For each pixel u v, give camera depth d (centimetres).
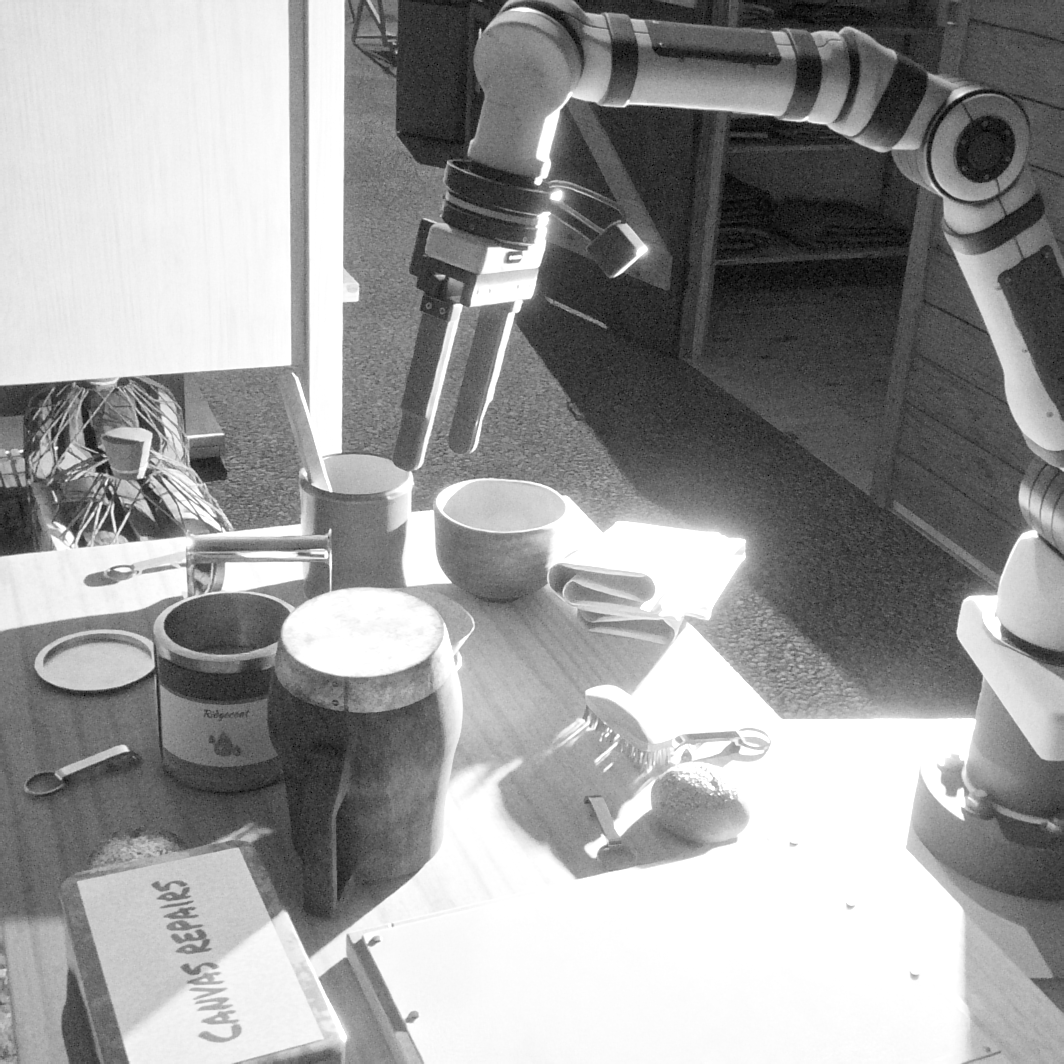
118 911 92.7
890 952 99.6
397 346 448.0
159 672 113.0
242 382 413.7
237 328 197.8
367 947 97.2
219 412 393.1
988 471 326.1
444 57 698.1
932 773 123.5
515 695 129.4
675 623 138.4
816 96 92.4
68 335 190.3
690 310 446.5
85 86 179.2
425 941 98.0
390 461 142.5
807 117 93.8
